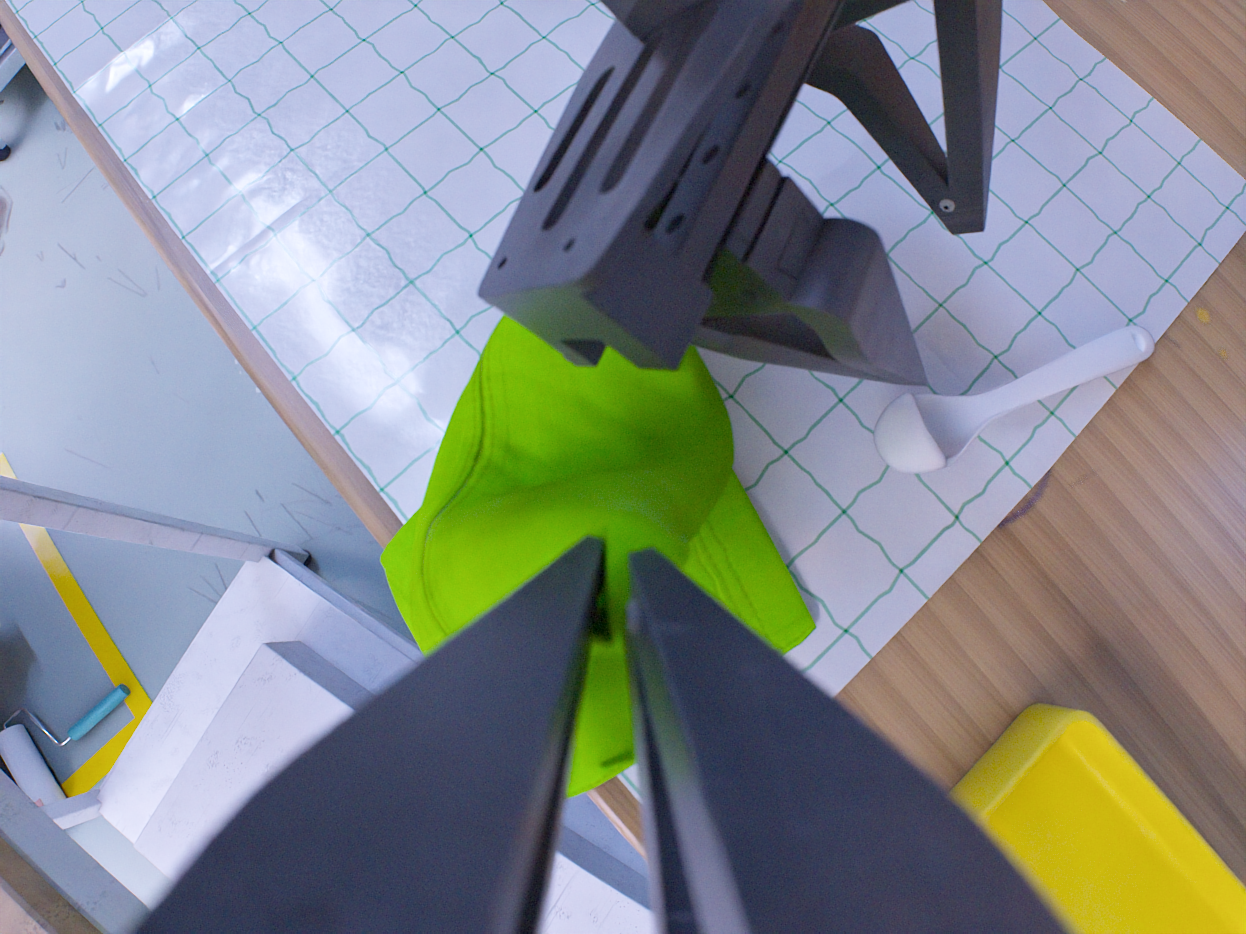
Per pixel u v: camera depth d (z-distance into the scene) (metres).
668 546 0.091
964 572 0.216
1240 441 0.224
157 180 0.256
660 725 0.063
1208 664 0.207
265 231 0.248
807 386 0.230
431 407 0.231
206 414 1.133
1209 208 0.245
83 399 1.145
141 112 0.264
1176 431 0.225
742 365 0.232
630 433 0.175
